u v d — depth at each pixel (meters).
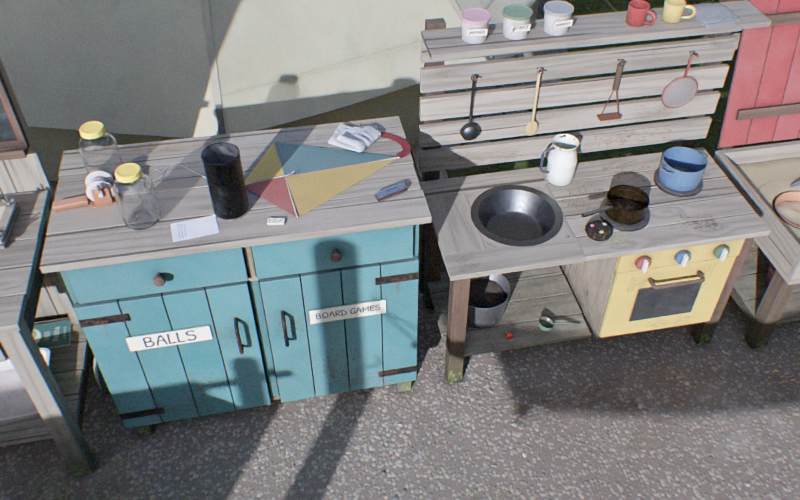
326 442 2.663
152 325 2.274
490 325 2.836
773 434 2.708
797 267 2.619
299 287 2.293
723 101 4.269
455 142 2.657
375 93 3.426
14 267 2.190
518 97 2.583
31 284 2.163
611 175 2.787
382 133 2.474
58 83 3.229
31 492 2.517
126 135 3.361
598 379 2.872
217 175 2.049
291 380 2.584
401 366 2.658
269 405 2.771
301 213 2.181
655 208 2.649
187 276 2.174
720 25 2.392
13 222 2.305
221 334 2.361
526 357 2.942
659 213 2.629
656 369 2.910
